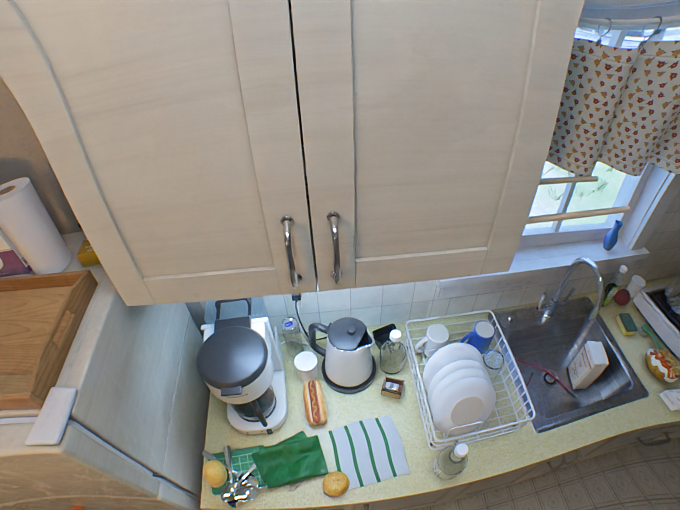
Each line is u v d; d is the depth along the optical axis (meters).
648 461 1.501
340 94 0.434
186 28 0.359
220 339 0.871
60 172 0.449
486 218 0.606
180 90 0.411
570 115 0.762
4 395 0.442
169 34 0.360
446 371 0.949
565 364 1.286
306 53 0.394
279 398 1.047
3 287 0.663
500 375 1.104
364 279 0.668
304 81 0.418
